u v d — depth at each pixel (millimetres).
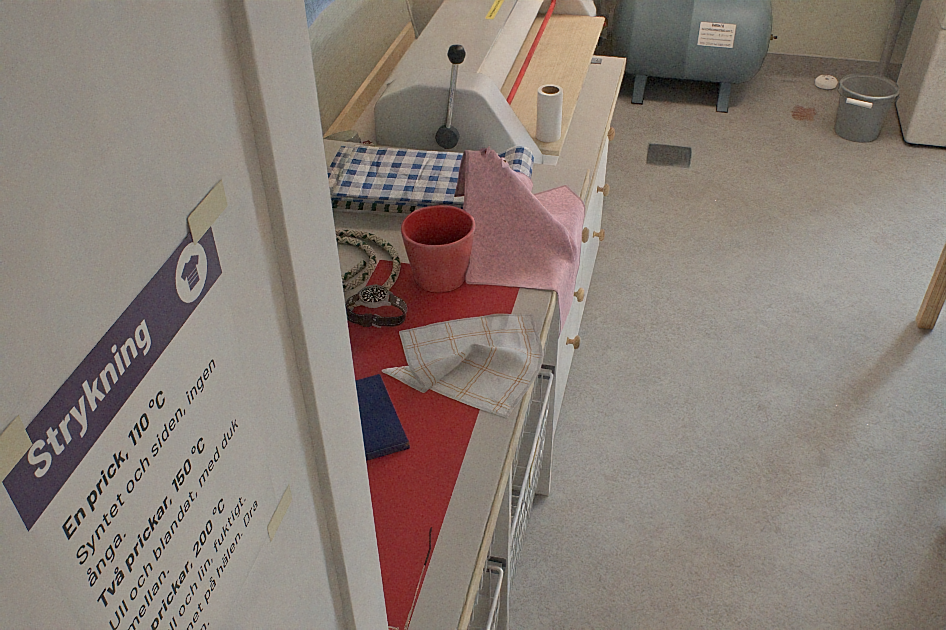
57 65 291
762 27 3430
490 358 1227
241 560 488
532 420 2036
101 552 354
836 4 3681
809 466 2250
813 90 3806
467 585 969
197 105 378
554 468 2254
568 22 2251
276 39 423
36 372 302
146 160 347
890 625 1917
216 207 404
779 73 3910
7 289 283
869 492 2186
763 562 2038
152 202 355
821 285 2801
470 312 1316
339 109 2115
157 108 350
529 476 1720
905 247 2947
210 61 383
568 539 2091
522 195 1380
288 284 489
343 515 630
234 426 455
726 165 3352
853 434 2329
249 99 420
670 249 2954
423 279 1337
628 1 3516
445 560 993
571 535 2100
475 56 1765
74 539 336
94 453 340
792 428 2347
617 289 2797
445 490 1066
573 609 1953
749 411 2395
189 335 398
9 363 289
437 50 1823
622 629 1916
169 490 400
